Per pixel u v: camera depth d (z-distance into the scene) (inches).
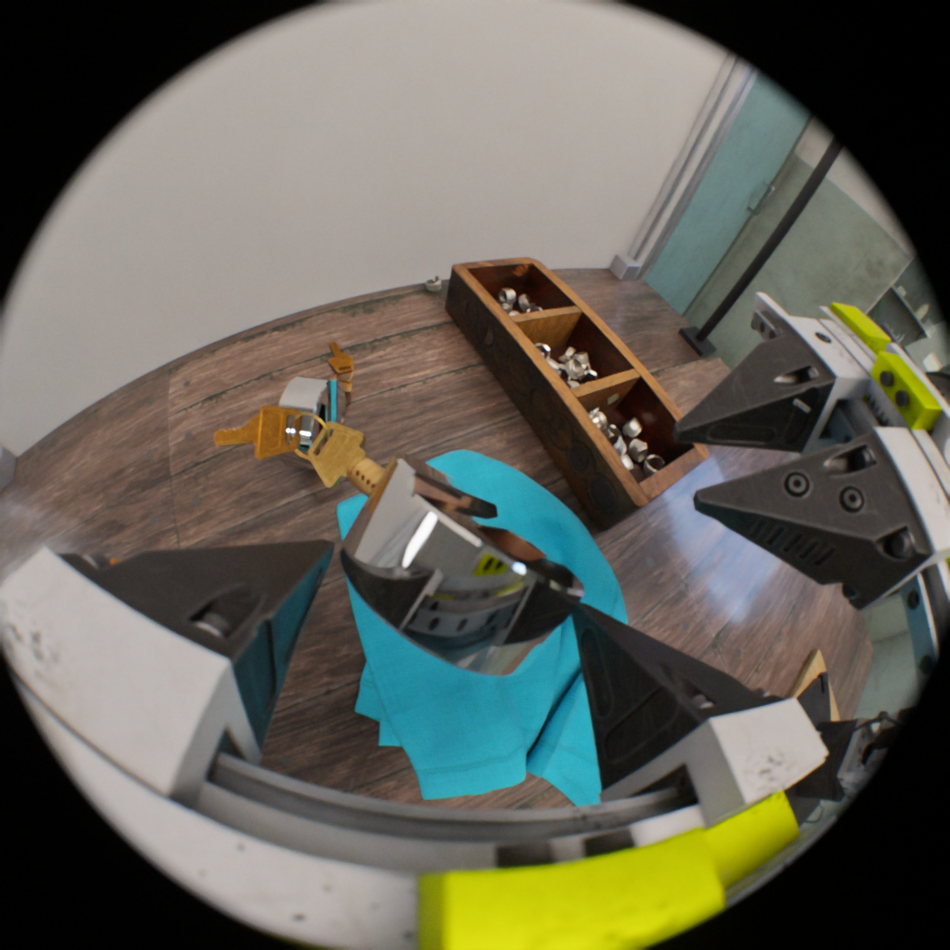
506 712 7.57
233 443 5.58
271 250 10.90
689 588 11.64
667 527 12.67
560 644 9.18
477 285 13.32
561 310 13.61
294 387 9.10
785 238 28.49
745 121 14.79
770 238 11.59
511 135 10.52
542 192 14.13
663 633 10.68
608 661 3.29
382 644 8.68
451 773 7.21
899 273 14.79
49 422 8.54
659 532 12.50
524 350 11.93
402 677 8.33
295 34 3.52
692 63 6.62
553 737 7.62
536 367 11.71
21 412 6.77
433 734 7.74
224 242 9.33
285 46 3.80
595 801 7.13
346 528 10.04
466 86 7.73
